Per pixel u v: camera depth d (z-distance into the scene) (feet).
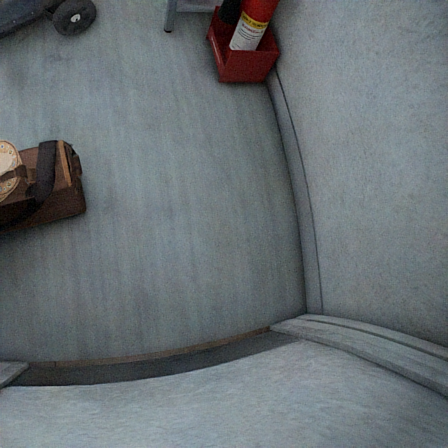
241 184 3.589
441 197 1.726
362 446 1.084
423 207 1.805
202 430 1.322
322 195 2.919
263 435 1.161
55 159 2.614
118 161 3.692
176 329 3.253
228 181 3.602
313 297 3.073
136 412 1.729
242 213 3.513
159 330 3.258
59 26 3.816
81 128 3.797
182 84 3.899
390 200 1.995
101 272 3.421
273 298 3.271
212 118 3.785
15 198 2.584
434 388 1.451
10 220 3.021
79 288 3.388
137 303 3.334
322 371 1.661
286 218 3.477
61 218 3.537
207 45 4.038
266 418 1.289
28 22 3.724
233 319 3.245
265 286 3.310
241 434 1.202
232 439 1.179
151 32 4.099
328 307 2.799
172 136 3.743
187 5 3.673
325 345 2.095
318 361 1.825
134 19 4.161
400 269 1.975
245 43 3.377
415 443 1.138
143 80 3.923
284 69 3.373
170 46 4.039
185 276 3.381
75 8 3.651
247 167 3.634
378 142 2.049
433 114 1.724
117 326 3.284
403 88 1.846
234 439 1.175
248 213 3.510
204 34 4.084
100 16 4.189
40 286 3.401
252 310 3.255
